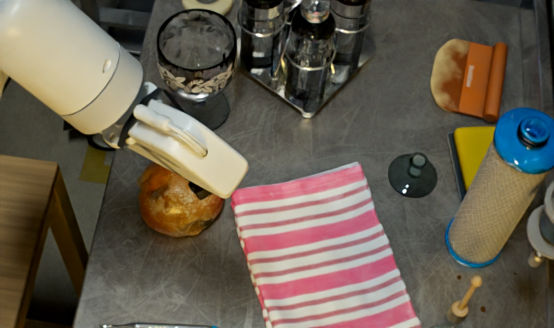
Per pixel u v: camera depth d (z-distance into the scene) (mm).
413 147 1112
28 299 1080
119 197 1051
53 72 635
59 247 1311
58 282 1919
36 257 1097
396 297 982
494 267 1030
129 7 1861
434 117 1137
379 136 1117
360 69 1171
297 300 981
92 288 988
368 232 1027
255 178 1075
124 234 1026
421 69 1177
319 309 979
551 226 790
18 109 2149
